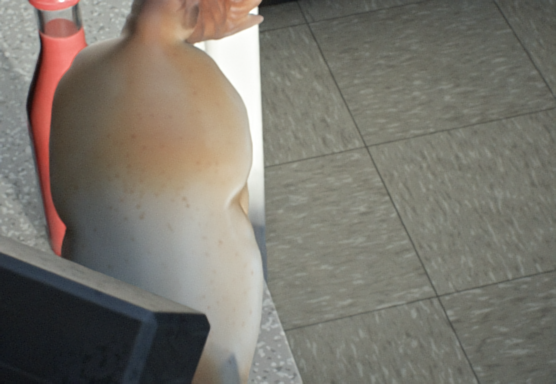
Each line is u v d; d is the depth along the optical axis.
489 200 2.114
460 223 2.083
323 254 2.046
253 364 0.750
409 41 2.371
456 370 1.898
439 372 1.896
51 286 0.203
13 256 0.208
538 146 2.191
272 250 2.054
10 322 0.205
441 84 2.295
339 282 2.009
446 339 1.934
